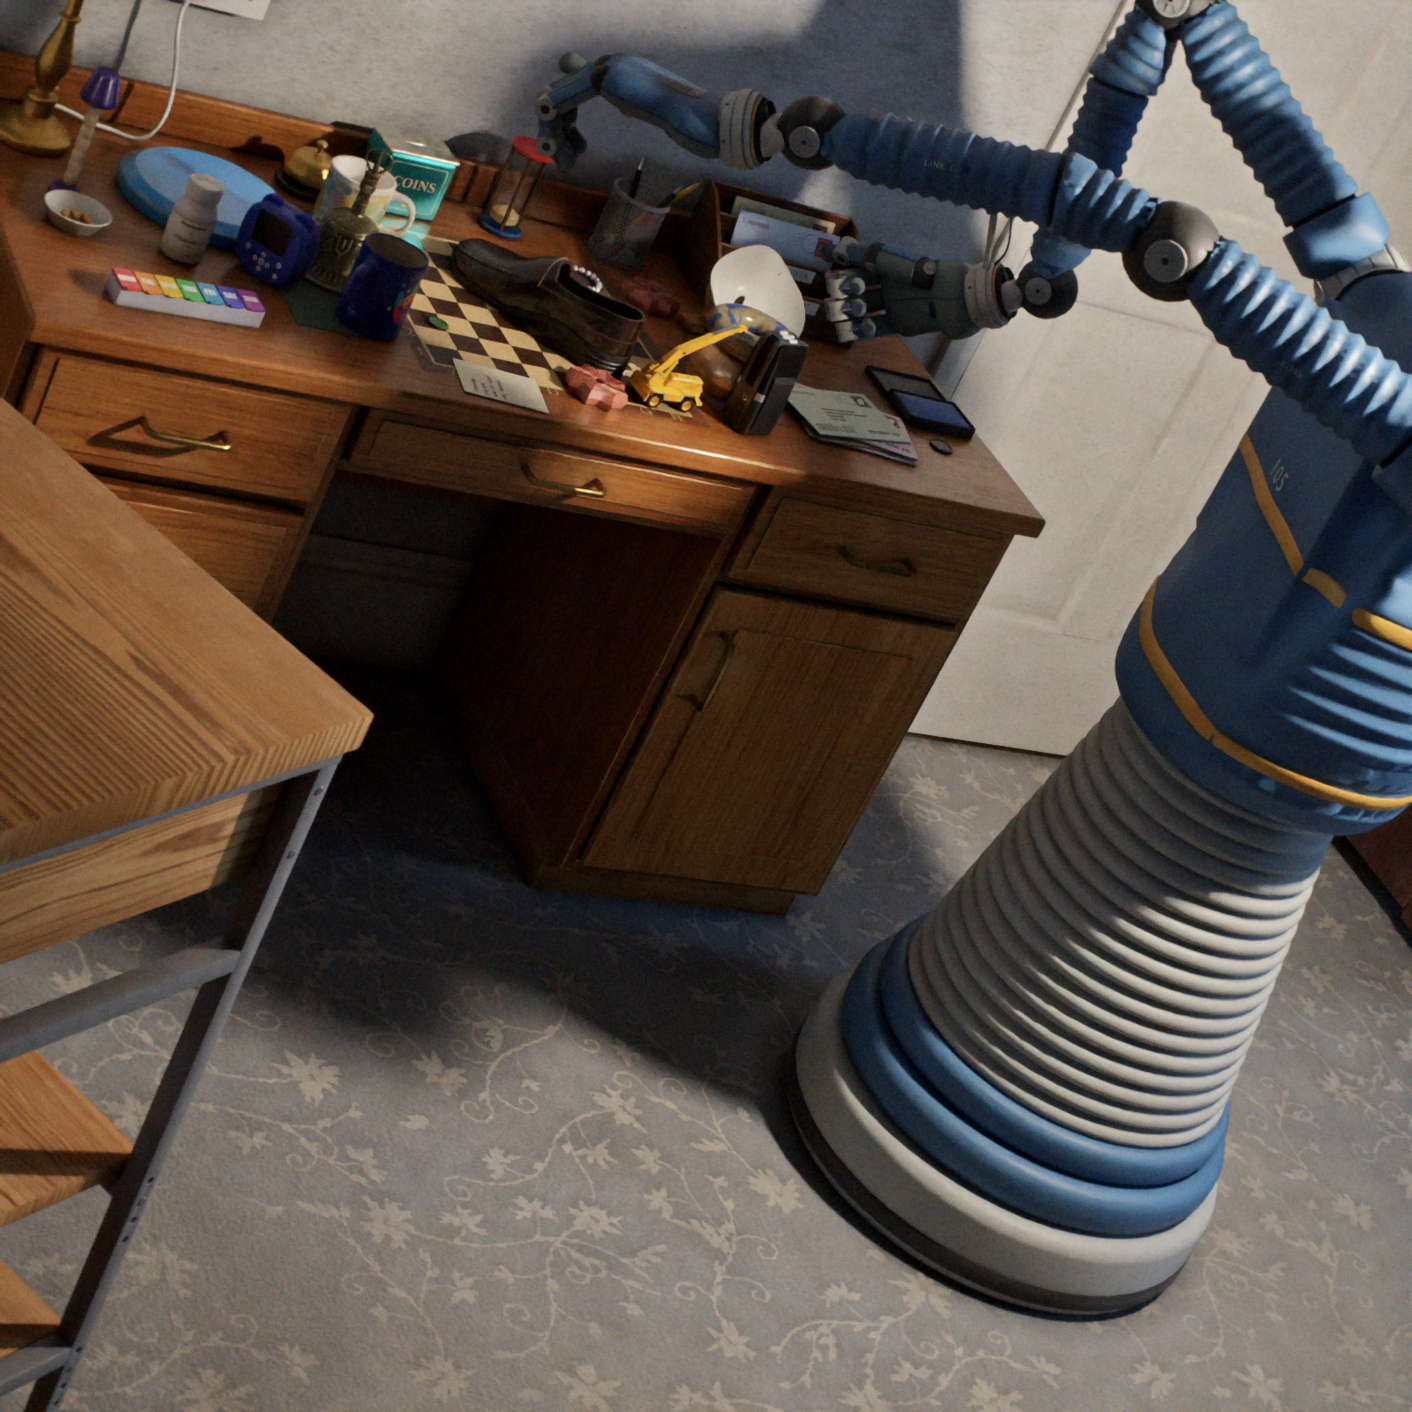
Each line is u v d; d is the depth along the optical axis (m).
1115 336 4.586
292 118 3.815
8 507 2.355
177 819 2.268
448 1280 3.349
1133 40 3.698
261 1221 3.296
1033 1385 3.636
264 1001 3.629
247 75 3.770
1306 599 3.383
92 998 2.301
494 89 3.918
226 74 3.758
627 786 3.955
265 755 2.234
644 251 4.069
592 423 3.571
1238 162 4.465
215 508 3.447
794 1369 3.474
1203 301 3.172
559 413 3.555
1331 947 4.957
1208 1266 4.015
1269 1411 3.793
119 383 3.294
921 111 4.190
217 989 2.458
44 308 3.219
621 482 3.642
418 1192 3.455
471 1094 3.652
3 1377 2.583
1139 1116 3.696
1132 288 4.534
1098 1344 3.763
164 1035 3.492
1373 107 4.491
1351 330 3.495
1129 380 4.650
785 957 4.217
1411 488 3.164
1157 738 3.529
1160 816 3.575
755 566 3.803
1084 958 3.631
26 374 3.267
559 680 4.093
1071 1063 3.670
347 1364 3.165
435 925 3.918
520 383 3.574
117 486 3.380
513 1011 3.833
